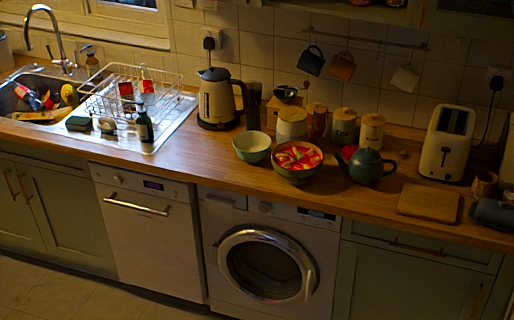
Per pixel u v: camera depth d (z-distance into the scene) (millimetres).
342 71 2243
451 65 2192
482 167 2209
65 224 2701
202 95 2311
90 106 2517
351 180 2136
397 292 2265
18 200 2687
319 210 2058
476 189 2031
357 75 2346
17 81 2716
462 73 2198
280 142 2228
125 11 2636
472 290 2118
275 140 2329
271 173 2162
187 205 2311
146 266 2669
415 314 2311
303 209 2170
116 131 2370
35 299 2866
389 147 2302
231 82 2281
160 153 2250
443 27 1812
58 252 2857
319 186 2107
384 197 2064
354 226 2117
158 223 2442
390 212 2002
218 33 2392
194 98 2568
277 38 2357
